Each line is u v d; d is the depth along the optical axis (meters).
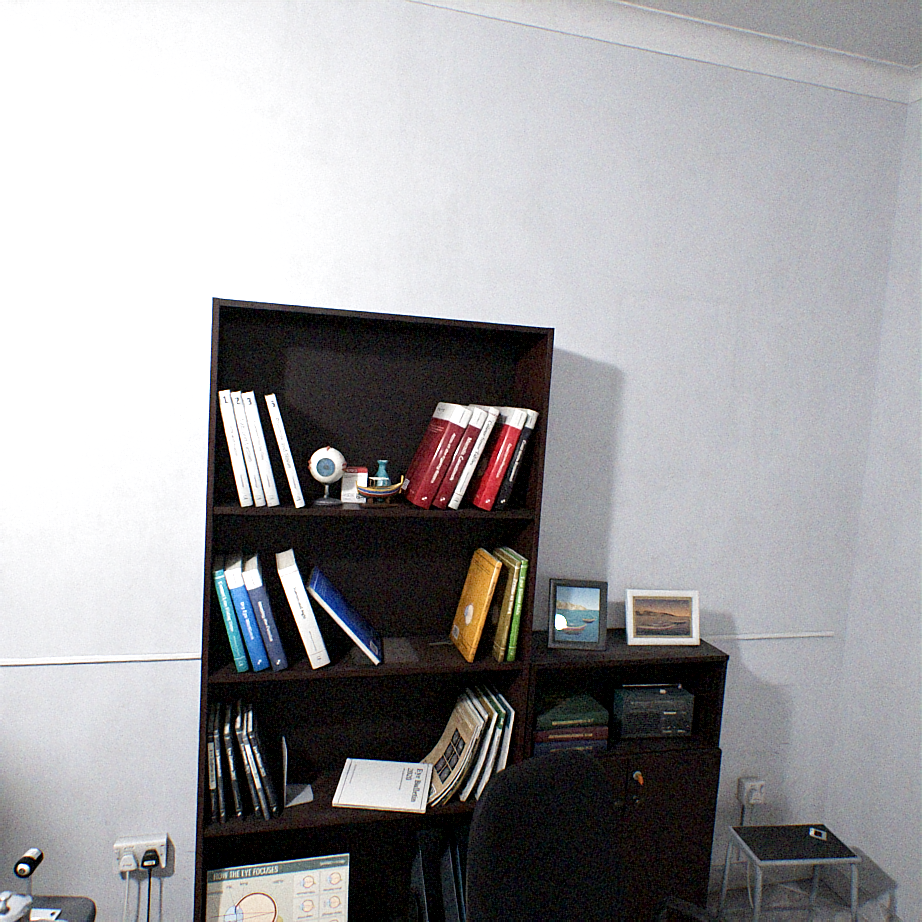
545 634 2.431
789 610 2.757
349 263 2.193
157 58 1.999
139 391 2.078
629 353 2.467
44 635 2.082
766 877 2.847
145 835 2.212
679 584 2.617
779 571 2.725
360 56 2.137
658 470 2.545
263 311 1.923
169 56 2.006
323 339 2.166
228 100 2.057
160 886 2.246
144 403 2.085
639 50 2.360
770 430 2.648
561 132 2.321
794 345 2.636
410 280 2.246
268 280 2.137
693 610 2.425
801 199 2.578
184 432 2.122
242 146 2.079
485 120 2.254
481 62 2.231
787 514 2.707
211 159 2.062
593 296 2.411
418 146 2.209
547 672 2.481
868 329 2.713
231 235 2.097
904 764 2.569
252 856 2.280
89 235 2.002
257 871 2.102
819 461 2.719
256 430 1.900
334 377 2.186
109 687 2.144
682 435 2.555
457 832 2.446
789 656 2.780
